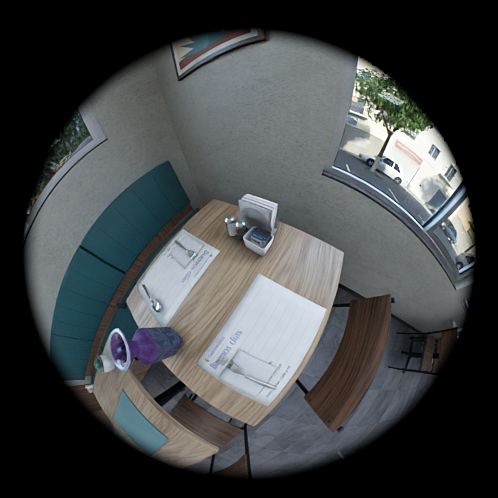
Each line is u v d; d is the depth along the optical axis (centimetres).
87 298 30.4
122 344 10.9
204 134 46.2
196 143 54.1
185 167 77.1
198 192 105.6
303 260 36.1
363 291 77.0
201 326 28.0
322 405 12.5
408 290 36.0
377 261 48.6
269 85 14.7
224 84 16.6
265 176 57.0
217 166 66.3
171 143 53.0
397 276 40.6
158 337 18.7
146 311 29.6
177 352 23.5
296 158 39.6
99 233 36.0
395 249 34.2
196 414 22.6
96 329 34.0
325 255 36.3
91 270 34.1
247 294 32.2
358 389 9.5
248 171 59.5
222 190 85.9
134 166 41.5
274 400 15.6
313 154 33.9
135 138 29.6
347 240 56.4
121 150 27.1
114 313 54.9
